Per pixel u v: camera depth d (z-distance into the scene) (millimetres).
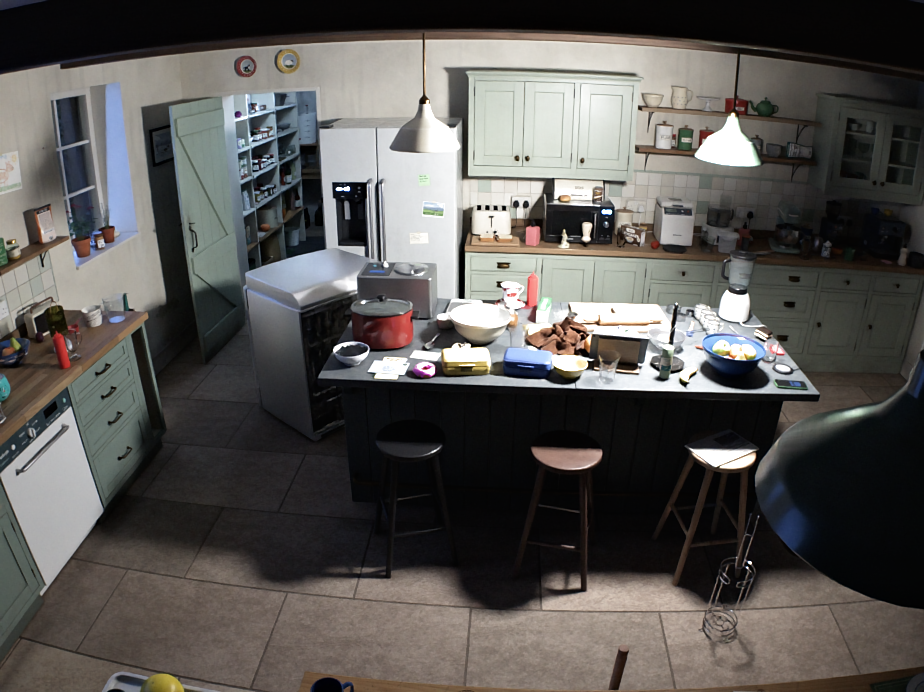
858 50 1330
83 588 2728
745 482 2708
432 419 3167
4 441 2315
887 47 1316
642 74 4585
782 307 4641
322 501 3445
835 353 4748
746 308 3322
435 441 2829
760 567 2926
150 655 2420
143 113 4328
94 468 3034
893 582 580
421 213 4355
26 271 3202
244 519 3284
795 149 4565
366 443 3256
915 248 4578
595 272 4645
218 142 4872
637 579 2905
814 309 4616
